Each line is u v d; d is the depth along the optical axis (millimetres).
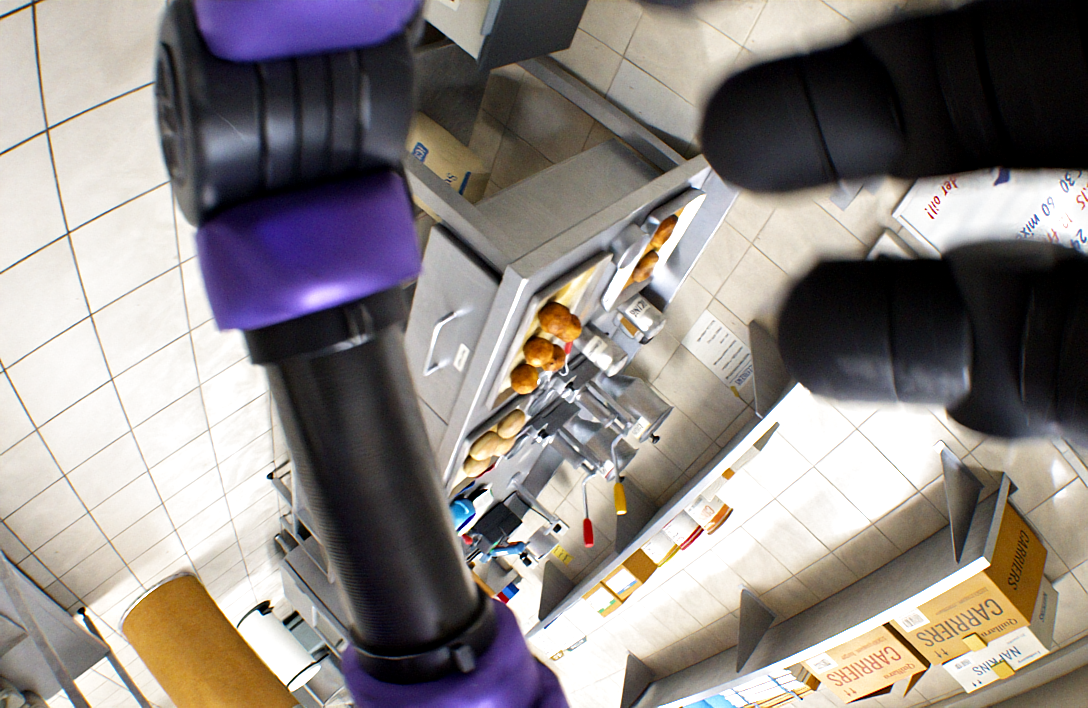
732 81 95
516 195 1329
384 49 277
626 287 1643
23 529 1691
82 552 2082
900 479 1576
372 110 284
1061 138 58
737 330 1727
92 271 1397
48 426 1566
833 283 91
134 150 1276
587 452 1973
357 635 342
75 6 890
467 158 1573
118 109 1159
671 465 2143
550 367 1445
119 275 1489
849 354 89
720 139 98
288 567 3522
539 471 2615
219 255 269
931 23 71
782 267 1549
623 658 3009
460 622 335
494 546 2593
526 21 1341
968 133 71
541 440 2005
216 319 288
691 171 1441
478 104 1840
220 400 2287
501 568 3322
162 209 1476
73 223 1252
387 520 310
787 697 1889
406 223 312
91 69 1028
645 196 1328
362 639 334
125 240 1433
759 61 93
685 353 1884
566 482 2576
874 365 87
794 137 90
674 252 1713
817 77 86
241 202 278
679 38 1420
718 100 97
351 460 302
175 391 2021
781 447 1807
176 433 2178
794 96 88
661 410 1794
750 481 1946
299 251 276
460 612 335
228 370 2207
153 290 1638
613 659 3080
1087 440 61
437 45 1527
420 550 319
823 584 1932
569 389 1767
